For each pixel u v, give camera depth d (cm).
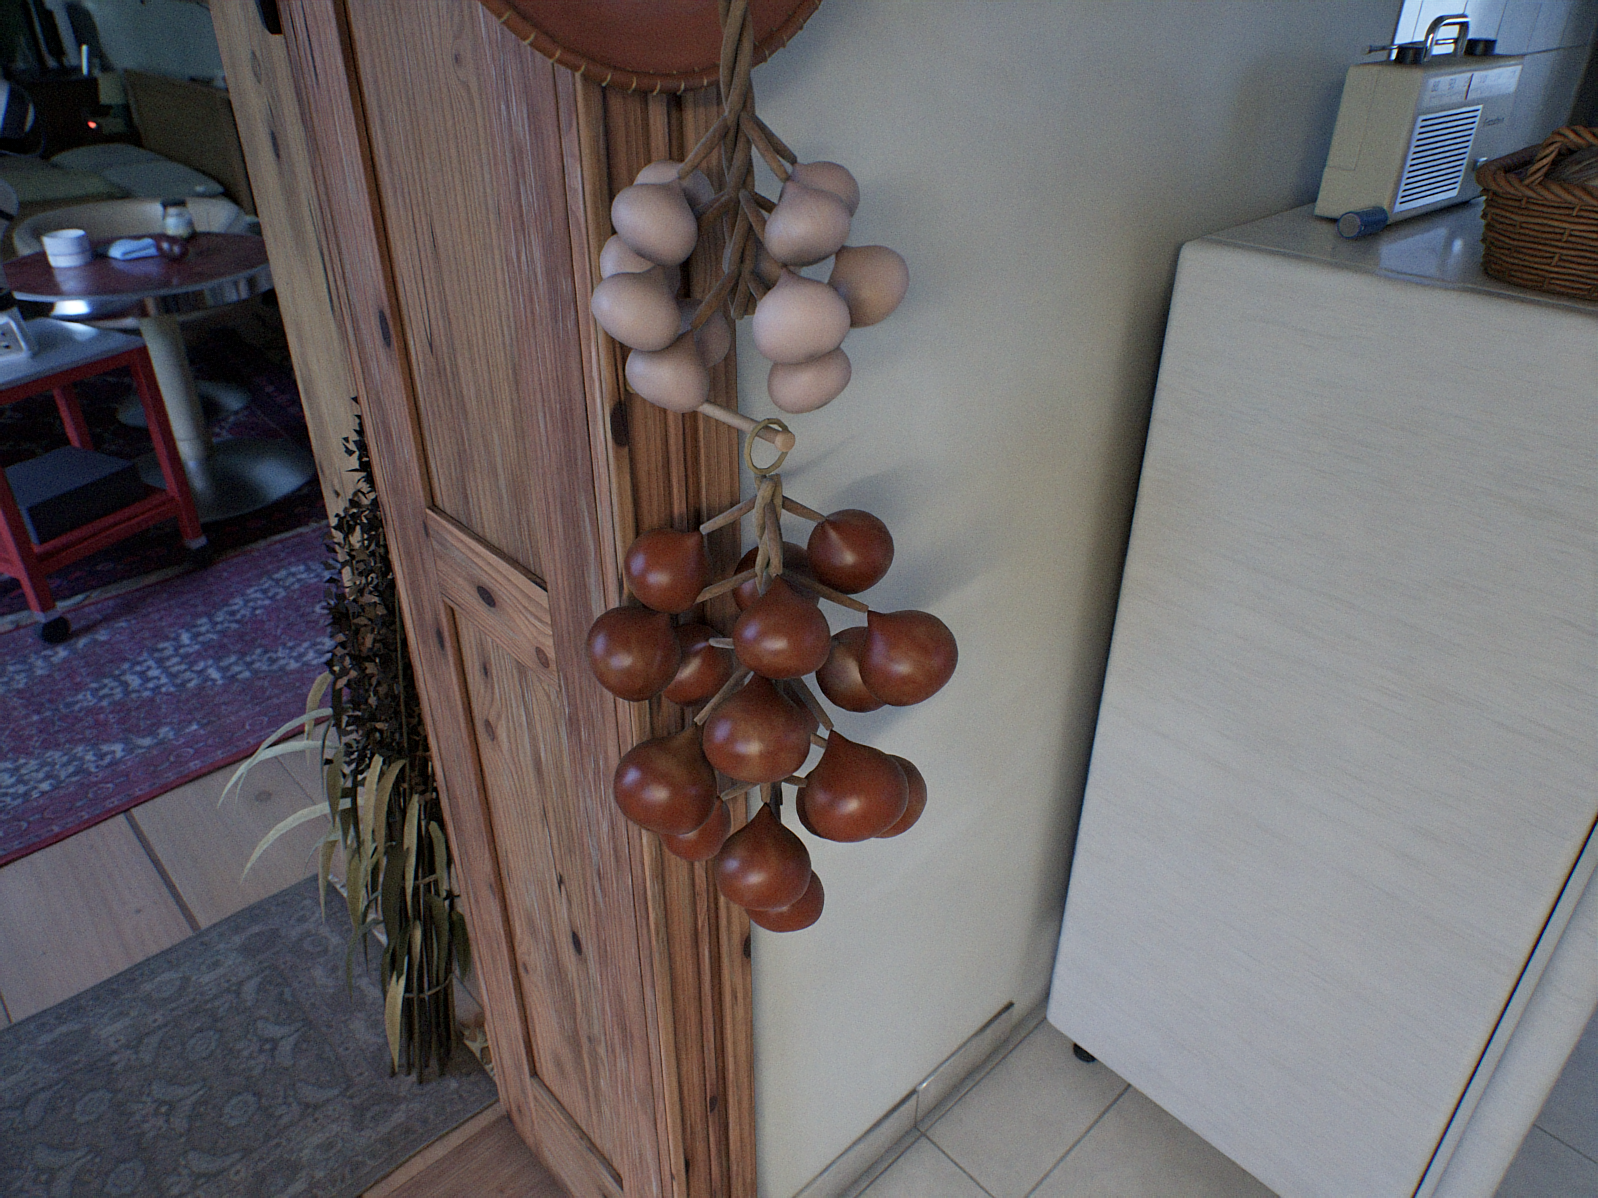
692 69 61.5
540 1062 141.0
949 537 110.2
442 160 79.3
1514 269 94.2
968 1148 156.6
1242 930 133.2
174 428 333.0
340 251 96.2
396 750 132.9
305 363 150.5
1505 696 101.2
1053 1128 159.3
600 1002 113.2
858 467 96.4
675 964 102.0
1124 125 104.4
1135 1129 159.3
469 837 127.0
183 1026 172.8
